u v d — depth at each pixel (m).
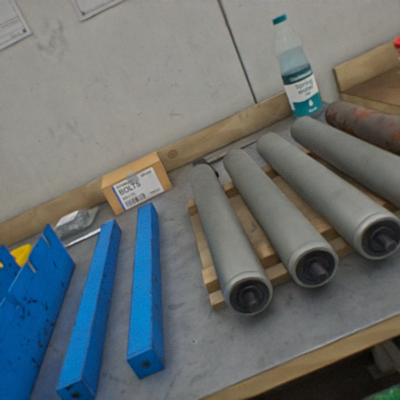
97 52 0.894
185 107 0.959
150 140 0.978
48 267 0.622
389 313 0.346
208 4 0.884
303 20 0.918
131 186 0.853
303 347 0.353
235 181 0.628
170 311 0.483
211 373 0.372
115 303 0.552
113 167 0.992
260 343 0.378
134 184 0.853
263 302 0.390
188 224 0.676
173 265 0.576
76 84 0.913
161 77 0.928
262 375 0.352
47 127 0.940
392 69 0.949
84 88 0.918
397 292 0.363
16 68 0.888
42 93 0.912
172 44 0.905
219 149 0.974
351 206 0.404
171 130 0.975
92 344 0.451
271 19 0.909
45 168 0.975
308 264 0.379
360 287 0.387
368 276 0.395
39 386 0.463
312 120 0.685
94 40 0.885
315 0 0.905
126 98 0.937
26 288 0.538
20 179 0.977
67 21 0.866
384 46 0.935
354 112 0.634
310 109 0.873
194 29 0.899
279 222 0.437
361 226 0.375
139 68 0.916
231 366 0.369
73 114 0.936
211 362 0.383
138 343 0.407
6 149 0.948
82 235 0.851
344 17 0.925
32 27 0.862
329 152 0.572
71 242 0.823
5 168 0.964
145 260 0.560
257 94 0.967
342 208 0.413
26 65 0.888
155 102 0.947
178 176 0.925
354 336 0.347
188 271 0.545
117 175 0.884
